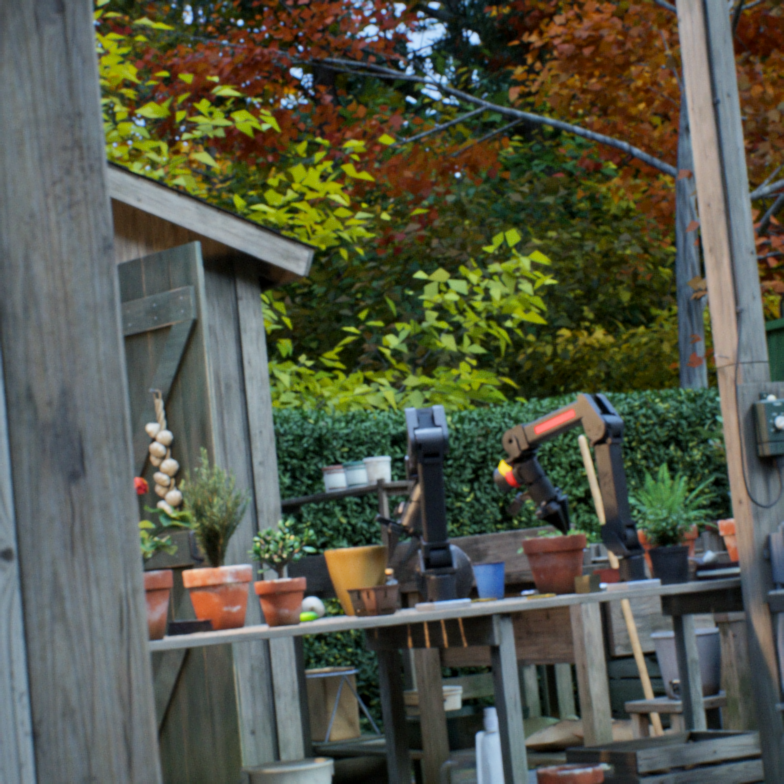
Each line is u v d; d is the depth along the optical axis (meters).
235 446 7.013
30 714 1.335
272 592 4.515
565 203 38.382
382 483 7.975
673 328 22.769
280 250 7.032
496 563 5.280
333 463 9.976
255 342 7.078
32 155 1.381
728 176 5.052
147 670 1.376
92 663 1.358
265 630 4.414
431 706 7.789
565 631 7.158
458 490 10.217
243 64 20.146
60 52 1.400
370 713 9.767
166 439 6.352
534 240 25.136
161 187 6.852
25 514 1.349
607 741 6.900
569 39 24.383
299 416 9.876
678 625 5.624
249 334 7.070
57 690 1.345
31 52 1.390
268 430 7.061
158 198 6.836
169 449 6.393
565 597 4.794
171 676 6.396
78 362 1.379
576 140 27.687
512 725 4.705
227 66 20.456
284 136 23.025
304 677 8.752
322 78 32.757
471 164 22.310
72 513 1.364
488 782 4.909
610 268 25.219
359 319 27.944
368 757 9.030
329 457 9.868
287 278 7.168
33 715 1.335
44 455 1.360
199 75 20.704
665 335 23.343
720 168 5.043
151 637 4.385
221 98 32.125
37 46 1.393
